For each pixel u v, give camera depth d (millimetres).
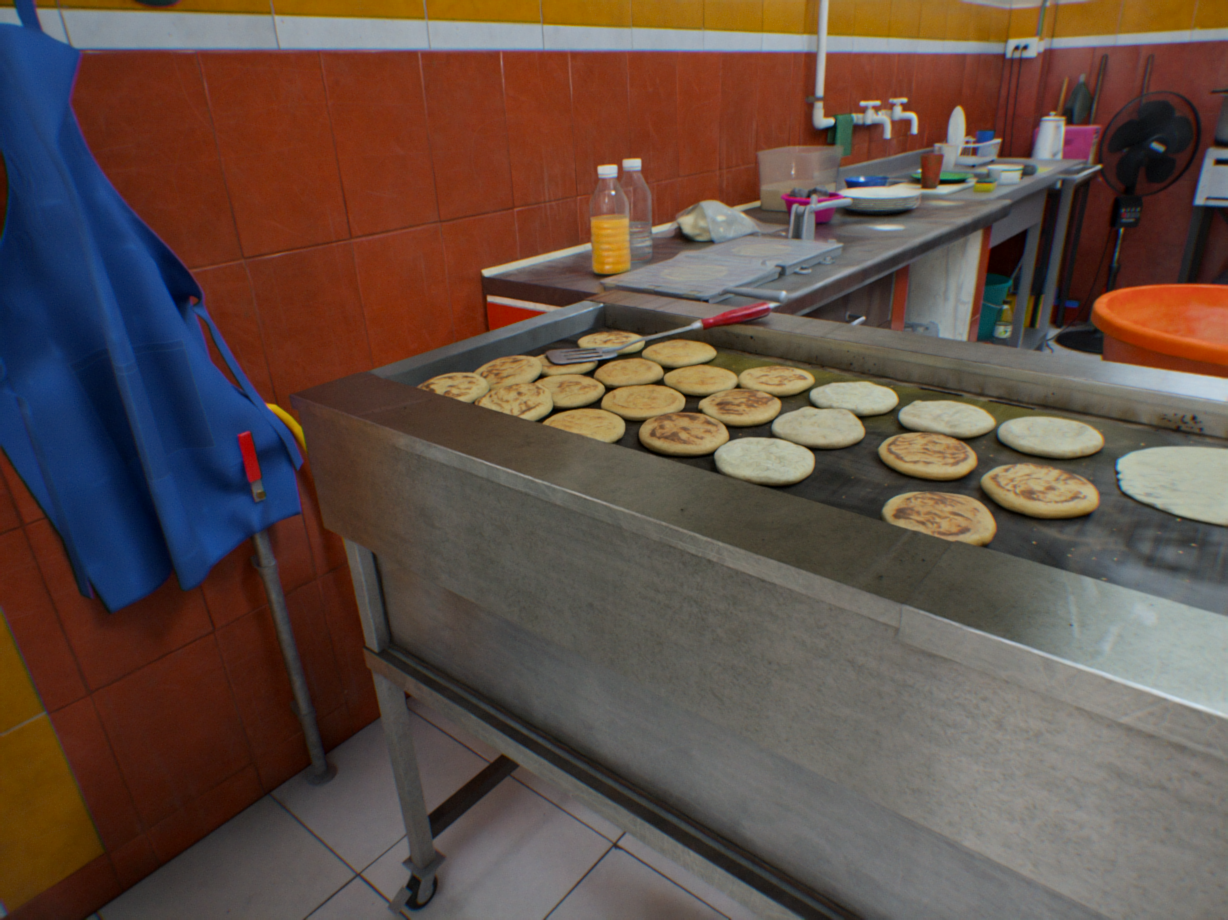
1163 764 484
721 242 1990
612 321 1366
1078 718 508
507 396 994
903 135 3327
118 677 1337
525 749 983
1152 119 3481
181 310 1279
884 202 2228
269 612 1532
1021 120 4135
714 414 945
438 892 1409
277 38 1297
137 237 1150
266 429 1356
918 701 580
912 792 612
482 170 1679
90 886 1382
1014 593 560
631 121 2003
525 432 862
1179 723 463
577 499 729
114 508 1230
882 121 2805
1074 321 4294
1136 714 477
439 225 1630
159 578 1309
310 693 1651
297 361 1456
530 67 1714
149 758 1412
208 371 1244
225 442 1297
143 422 1152
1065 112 4068
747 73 2347
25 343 1111
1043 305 3644
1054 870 558
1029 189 2784
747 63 2335
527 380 1072
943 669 557
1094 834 529
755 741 701
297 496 1449
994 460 832
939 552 614
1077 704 498
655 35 1997
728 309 1286
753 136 2450
